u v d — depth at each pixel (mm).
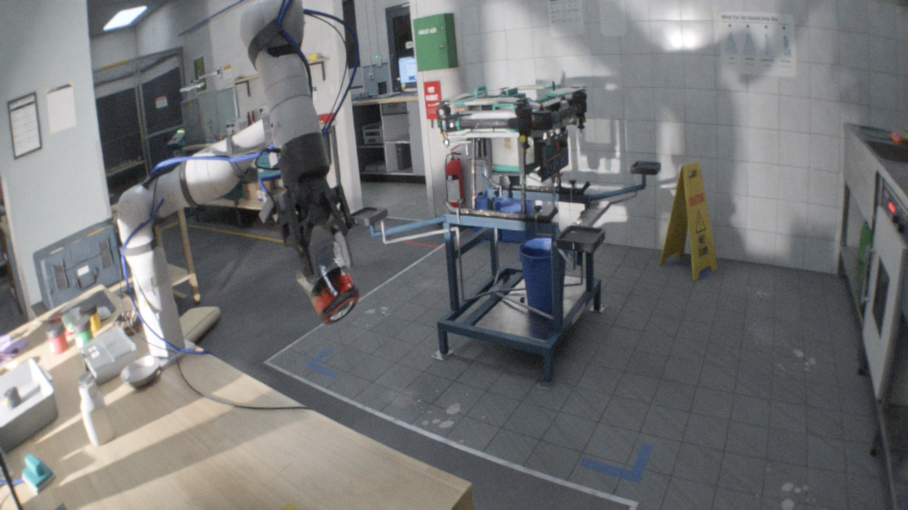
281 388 2815
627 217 3924
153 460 788
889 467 1221
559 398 2423
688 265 3492
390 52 8943
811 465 1614
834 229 2869
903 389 1409
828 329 2387
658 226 3778
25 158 2483
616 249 3954
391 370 2864
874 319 1694
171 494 711
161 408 937
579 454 2056
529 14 3977
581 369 2606
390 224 5333
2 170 2344
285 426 863
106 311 1440
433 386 2674
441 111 2693
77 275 2459
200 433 857
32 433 841
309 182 735
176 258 5405
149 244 1036
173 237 6300
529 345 2557
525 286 2871
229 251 5319
